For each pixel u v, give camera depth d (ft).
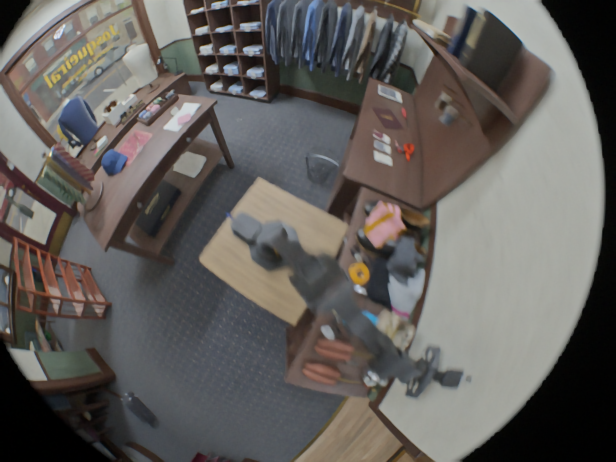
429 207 2.346
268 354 3.640
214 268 2.218
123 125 5.625
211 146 5.594
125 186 2.827
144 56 5.206
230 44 6.484
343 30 3.669
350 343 1.623
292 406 2.744
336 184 5.757
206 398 2.703
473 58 0.773
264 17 4.476
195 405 2.475
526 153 0.600
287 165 6.410
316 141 6.962
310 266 1.074
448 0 1.450
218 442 1.608
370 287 1.867
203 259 2.268
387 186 2.623
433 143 2.545
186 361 3.308
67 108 3.037
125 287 4.178
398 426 0.470
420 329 1.345
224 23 5.592
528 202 0.556
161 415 1.853
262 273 2.207
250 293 2.081
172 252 4.915
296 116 7.681
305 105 8.092
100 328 3.159
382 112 3.508
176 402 2.390
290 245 1.367
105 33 3.272
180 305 4.164
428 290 1.606
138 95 6.818
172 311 4.045
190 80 9.860
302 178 6.159
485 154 1.173
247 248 2.359
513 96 0.632
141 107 6.134
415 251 1.857
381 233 2.029
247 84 7.786
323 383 1.306
